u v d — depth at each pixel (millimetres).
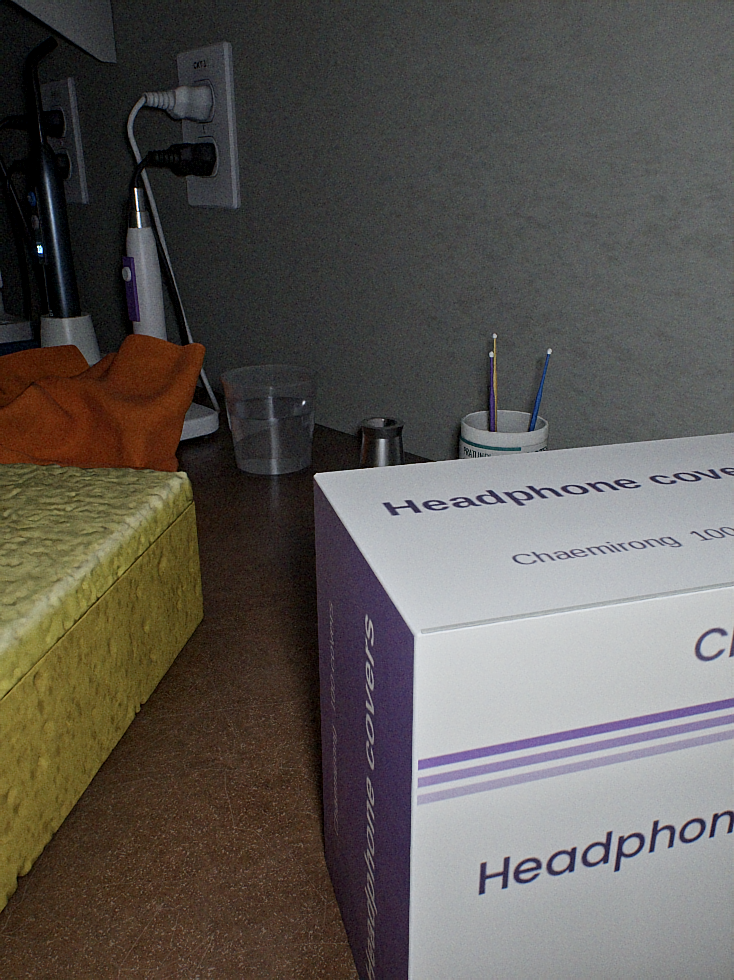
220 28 579
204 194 635
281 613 337
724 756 138
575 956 145
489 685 118
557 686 122
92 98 739
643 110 369
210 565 380
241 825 225
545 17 393
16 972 183
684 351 383
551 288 429
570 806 132
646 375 401
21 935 192
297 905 200
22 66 828
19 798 203
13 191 772
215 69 586
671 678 128
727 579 126
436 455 524
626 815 136
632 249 390
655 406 401
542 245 426
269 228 594
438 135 459
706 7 339
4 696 194
